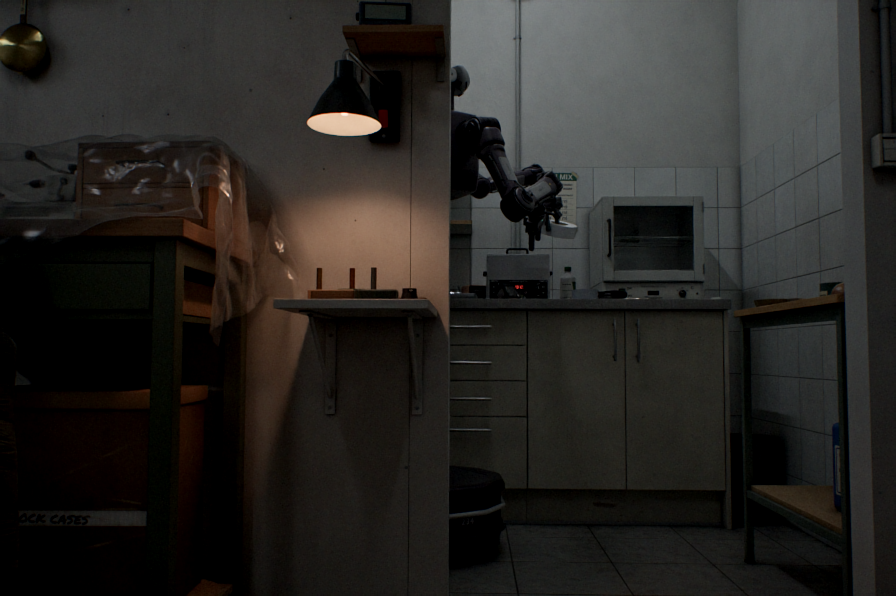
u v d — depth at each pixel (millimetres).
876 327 1665
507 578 2266
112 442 1358
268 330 1707
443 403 1685
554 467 2947
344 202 1719
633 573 2324
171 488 1263
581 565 2409
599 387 2961
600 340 2972
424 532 1669
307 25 1747
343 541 1673
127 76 1753
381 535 1671
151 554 1251
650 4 3641
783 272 3068
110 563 1345
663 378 2955
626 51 3631
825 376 2698
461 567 2381
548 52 3642
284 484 1685
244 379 1663
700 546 2654
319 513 1678
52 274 1283
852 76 1736
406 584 1663
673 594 2122
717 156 3586
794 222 2964
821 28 2745
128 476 1354
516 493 3010
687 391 2949
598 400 2958
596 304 2941
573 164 3605
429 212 1712
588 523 2992
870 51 1703
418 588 1662
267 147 1733
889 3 1682
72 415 1361
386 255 1709
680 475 2931
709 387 2948
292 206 1723
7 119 1756
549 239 3584
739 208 3565
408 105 1729
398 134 1703
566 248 3580
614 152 3603
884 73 1678
